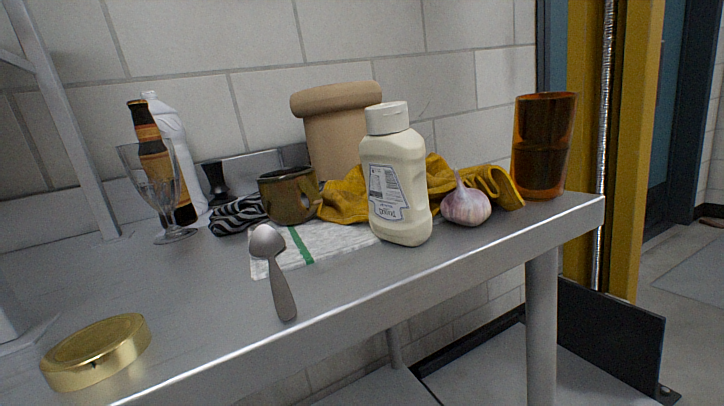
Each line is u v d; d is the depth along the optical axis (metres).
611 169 0.906
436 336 1.211
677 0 1.737
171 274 0.362
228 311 0.262
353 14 0.842
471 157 1.121
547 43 1.168
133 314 0.247
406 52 0.932
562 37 1.387
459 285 0.292
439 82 1.003
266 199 0.436
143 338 0.229
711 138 1.982
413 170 0.289
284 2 0.762
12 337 0.266
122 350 0.212
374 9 0.865
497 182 0.364
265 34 0.757
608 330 0.930
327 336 0.239
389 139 0.282
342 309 0.241
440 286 0.282
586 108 0.888
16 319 0.272
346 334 0.246
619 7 0.793
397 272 0.278
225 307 0.269
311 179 0.439
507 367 1.048
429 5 0.937
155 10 0.657
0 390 0.212
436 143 1.042
